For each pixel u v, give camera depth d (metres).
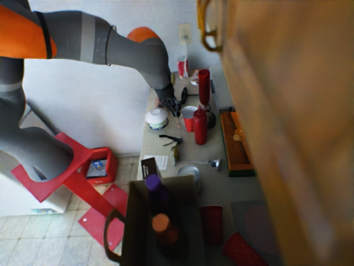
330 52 0.082
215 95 0.975
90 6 0.995
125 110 1.547
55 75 1.304
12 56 0.470
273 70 0.137
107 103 1.491
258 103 0.175
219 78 1.036
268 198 0.164
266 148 0.159
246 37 0.197
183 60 1.113
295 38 0.106
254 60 0.186
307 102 0.100
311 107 0.097
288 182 0.126
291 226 0.126
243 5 0.190
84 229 1.595
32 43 0.458
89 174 1.823
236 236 0.526
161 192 0.426
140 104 1.499
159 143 0.884
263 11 0.145
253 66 0.196
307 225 0.108
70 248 1.512
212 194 0.690
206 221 0.577
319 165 0.100
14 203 1.508
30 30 0.444
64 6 0.996
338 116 0.080
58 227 1.638
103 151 1.863
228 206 0.653
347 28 0.073
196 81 1.146
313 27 0.091
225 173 0.736
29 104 1.501
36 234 1.627
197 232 0.614
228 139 0.722
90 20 0.518
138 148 1.936
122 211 1.638
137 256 0.516
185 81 1.181
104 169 1.836
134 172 1.896
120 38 0.544
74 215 1.689
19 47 0.451
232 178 0.719
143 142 0.902
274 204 0.152
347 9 0.072
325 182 0.098
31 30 0.445
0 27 0.415
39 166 0.880
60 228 1.630
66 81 1.340
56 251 1.513
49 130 1.592
